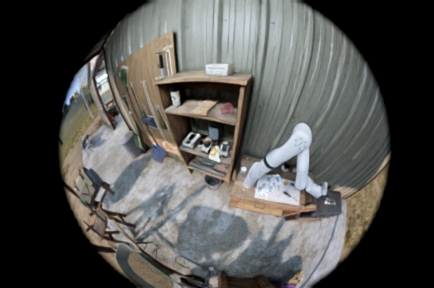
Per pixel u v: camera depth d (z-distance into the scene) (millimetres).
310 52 276
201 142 994
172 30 369
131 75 725
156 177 1742
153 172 1807
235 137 644
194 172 1894
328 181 985
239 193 859
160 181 1697
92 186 649
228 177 1102
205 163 1311
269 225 1240
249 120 839
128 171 1721
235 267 752
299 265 516
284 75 501
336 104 423
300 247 816
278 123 789
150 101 989
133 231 888
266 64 494
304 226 1097
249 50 455
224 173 1180
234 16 261
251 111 772
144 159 1999
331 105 438
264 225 1249
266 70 526
